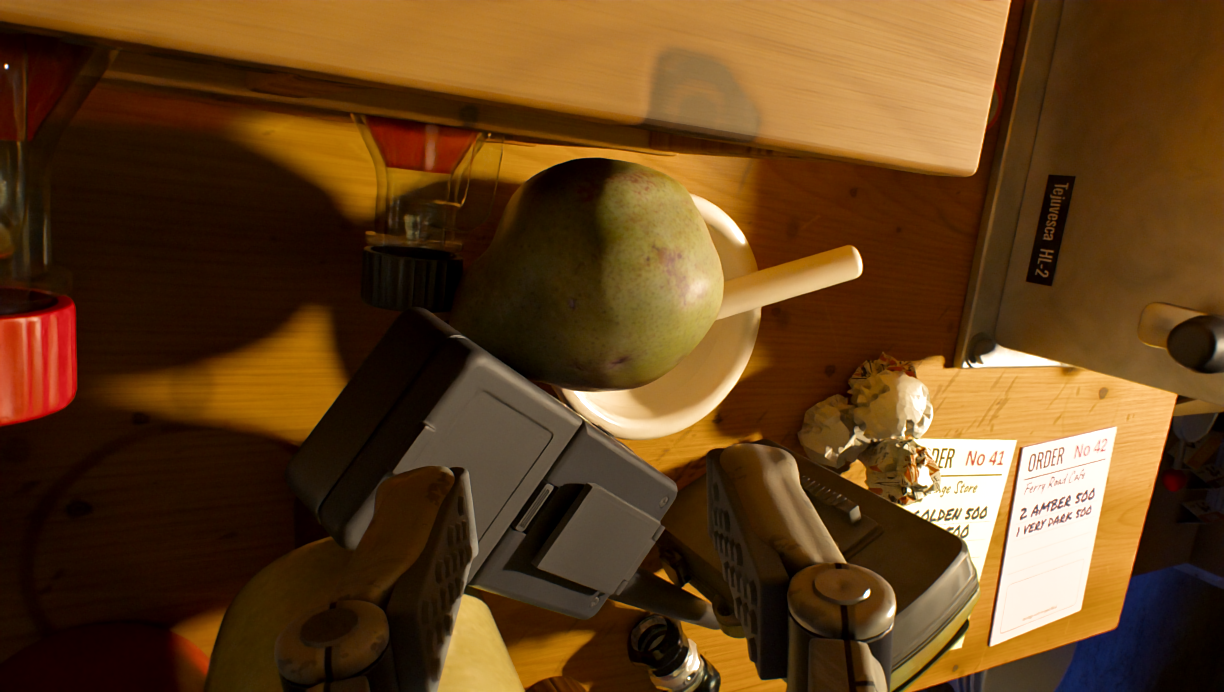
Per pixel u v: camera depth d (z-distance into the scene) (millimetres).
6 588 270
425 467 126
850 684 80
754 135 122
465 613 233
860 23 126
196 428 288
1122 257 420
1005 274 476
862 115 131
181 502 291
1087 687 2588
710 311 248
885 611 89
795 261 328
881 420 390
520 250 234
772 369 415
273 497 306
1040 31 443
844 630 87
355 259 301
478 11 97
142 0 81
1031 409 535
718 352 351
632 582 319
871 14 127
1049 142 454
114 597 287
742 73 118
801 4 120
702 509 382
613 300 228
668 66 112
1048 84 454
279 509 309
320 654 86
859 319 438
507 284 238
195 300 278
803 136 126
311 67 91
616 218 228
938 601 303
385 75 94
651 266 229
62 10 78
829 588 92
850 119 130
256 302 288
